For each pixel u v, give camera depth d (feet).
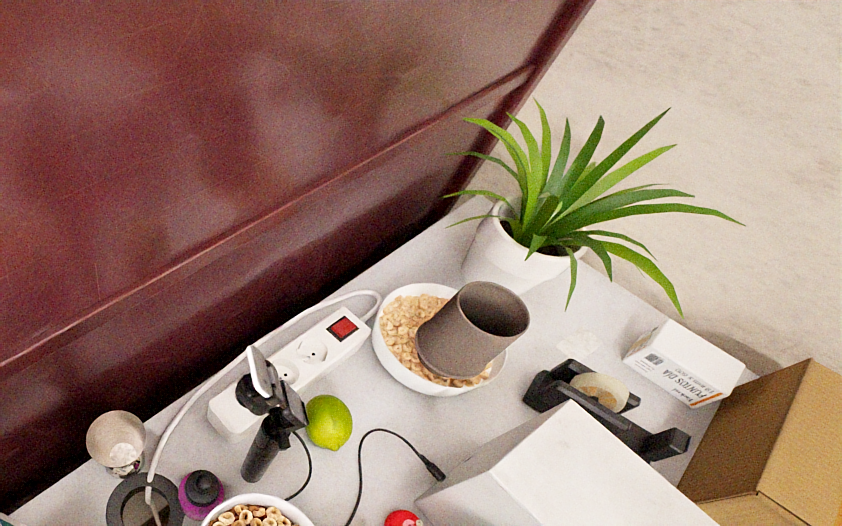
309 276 2.238
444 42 1.446
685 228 2.054
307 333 1.889
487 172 2.598
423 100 1.646
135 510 2.483
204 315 1.787
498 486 1.274
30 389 1.376
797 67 1.591
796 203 1.758
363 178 1.805
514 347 2.069
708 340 2.207
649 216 2.131
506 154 2.470
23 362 1.212
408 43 1.322
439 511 1.571
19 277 1.016
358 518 1.652
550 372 1.903
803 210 1.754
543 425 1.352
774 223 1.832
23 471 1.767
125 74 0.821
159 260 1.316
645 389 1.988
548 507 1.228
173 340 1.772
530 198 1.963
